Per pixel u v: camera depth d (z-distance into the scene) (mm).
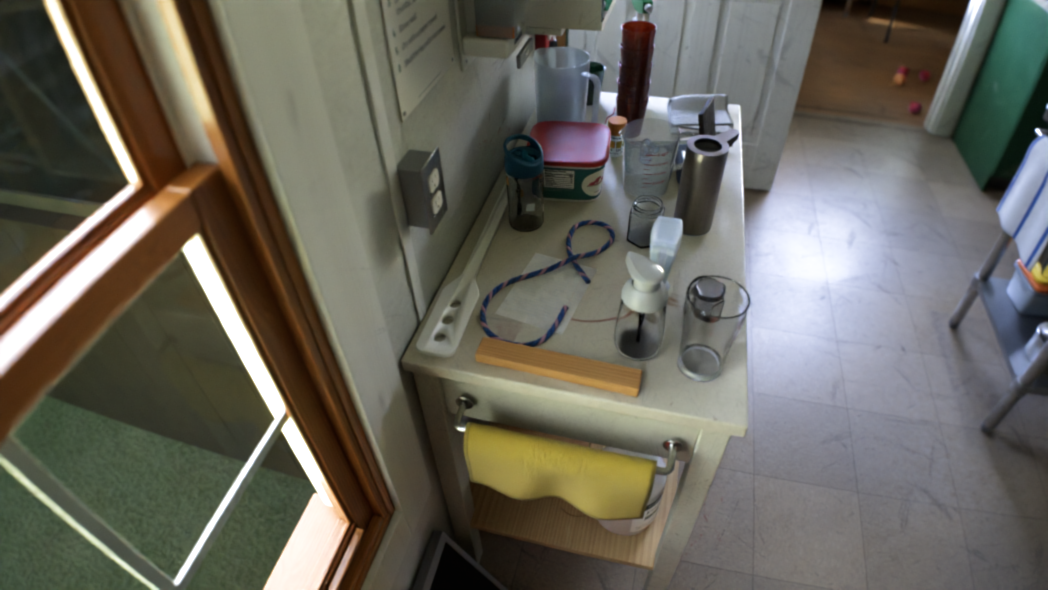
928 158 2943
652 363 919
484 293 1049
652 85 2527
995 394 1840
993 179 2703
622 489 910
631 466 888
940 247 2410
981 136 2759
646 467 883
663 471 884
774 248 2435
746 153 2632
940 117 3057
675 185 1284
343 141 684
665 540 1149
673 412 852
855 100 3440
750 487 1656
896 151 2996
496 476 989
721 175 1066
